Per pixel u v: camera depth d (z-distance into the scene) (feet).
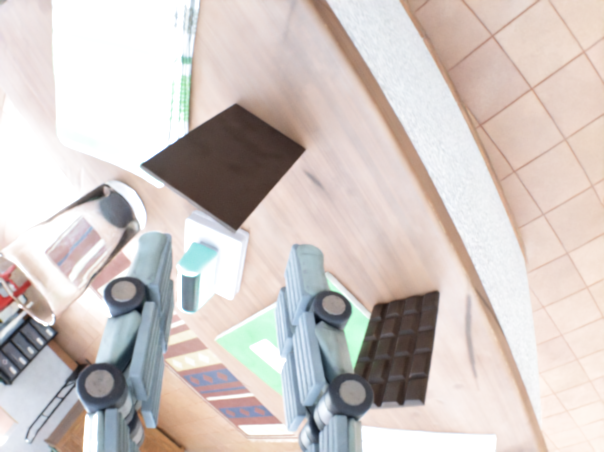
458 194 2.082
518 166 3.830
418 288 1.146
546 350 5.043
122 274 7.725
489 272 2.153
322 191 1.073
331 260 1.203
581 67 3.022
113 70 1.014
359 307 1.249
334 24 0.864
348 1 1.685
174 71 0.939
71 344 11.610
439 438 1.550
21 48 1.149
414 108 1.916
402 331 1.063
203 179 0.764
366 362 1.050
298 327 0.457
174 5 0.820
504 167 3.899
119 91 1.050
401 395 0.881
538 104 3.397
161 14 0.857
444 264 1.065
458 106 3.463
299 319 0.451
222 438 11.203
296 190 1.102
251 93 0.976
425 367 0.904
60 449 9.870
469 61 3.437
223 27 0.894
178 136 1.069
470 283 1.082
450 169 2.125
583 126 3.322
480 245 2.158
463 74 3.531
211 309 1.582
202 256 1.181
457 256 1.048
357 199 1.048
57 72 1.087
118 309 0.390
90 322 9.854
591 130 3.301
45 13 1.030
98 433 0.295
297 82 0.918
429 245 1.048
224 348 1.724
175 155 0.770
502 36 3.179
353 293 1.250
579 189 3.679
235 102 1.007
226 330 1.632
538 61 3.171
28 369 11.157
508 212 3.846
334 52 0.846
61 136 1.187
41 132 1.358
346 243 1.146
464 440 1.501
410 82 2.076
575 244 4.034
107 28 0.941
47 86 1.208
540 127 3.513
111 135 1.149
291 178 1.084
